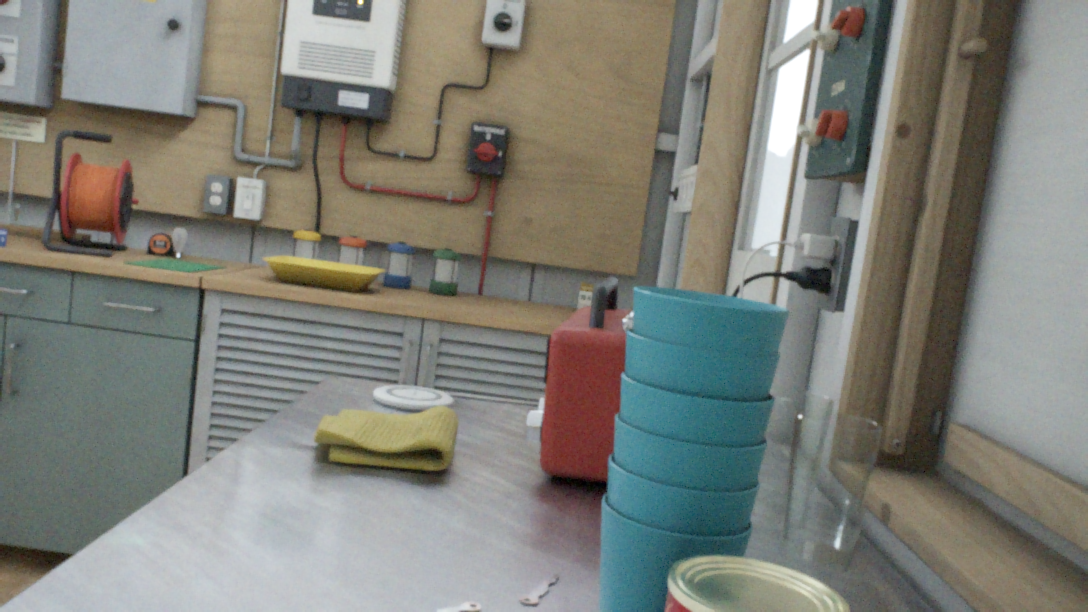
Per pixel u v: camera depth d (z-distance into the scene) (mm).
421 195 2797
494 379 2377
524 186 2811
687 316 430
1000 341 857
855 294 998
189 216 2904
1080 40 786
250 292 2342
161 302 2366
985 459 824
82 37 2675
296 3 2641
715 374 431
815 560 761
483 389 2381
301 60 2657
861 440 963
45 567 2545
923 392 956
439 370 2379
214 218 2834
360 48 2651
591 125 2789
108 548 598
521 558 678
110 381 2390
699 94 2765
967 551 707
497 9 2683
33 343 2382
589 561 691
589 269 2835
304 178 2818
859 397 958
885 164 937
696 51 2752
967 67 898
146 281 2361
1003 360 847
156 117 2804
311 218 2830
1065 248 768
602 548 473
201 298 2383
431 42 2770
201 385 2387
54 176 2493
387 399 1101
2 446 2412
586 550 713
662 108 2849
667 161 2866
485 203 2818
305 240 2681
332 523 697
